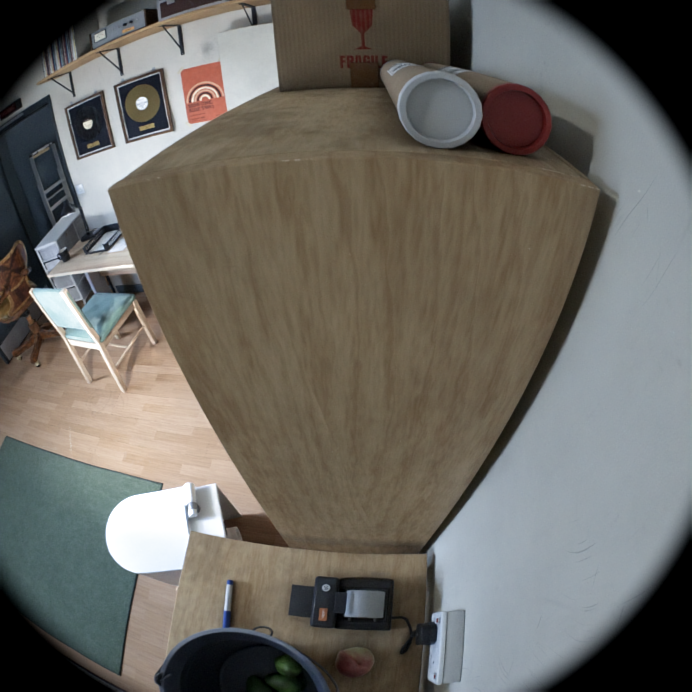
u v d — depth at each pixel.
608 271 0.217
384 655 0.587
